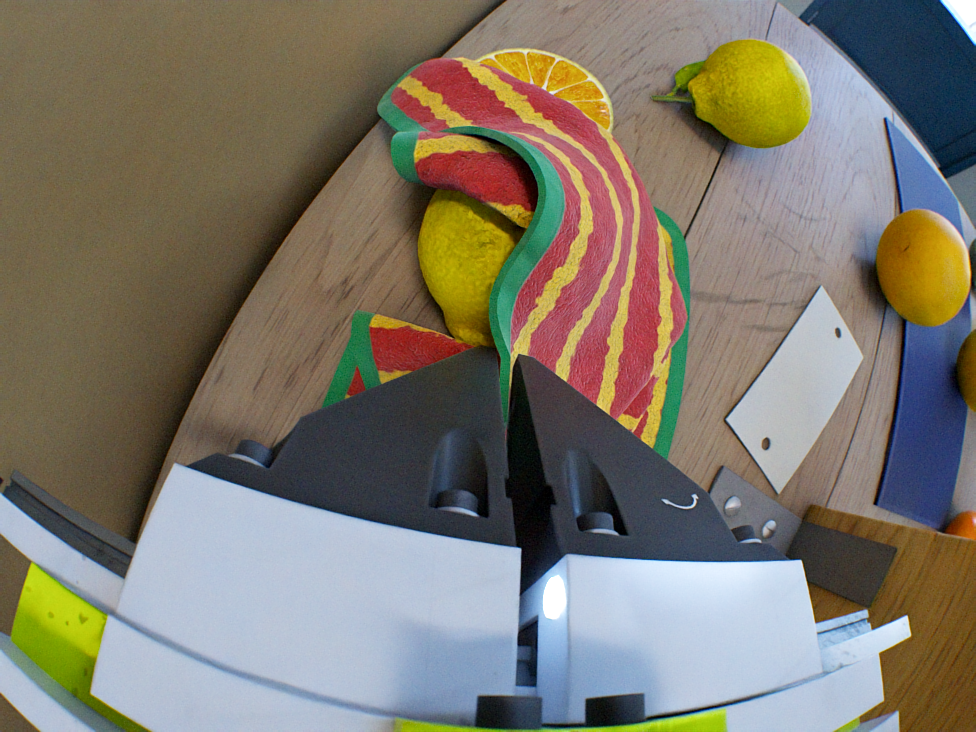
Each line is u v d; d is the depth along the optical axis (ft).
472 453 0.216
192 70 0.248
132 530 0.509
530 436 0.253
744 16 0.692
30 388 0.234
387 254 0.572
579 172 0.368
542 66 0.520
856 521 0.473
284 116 0.414
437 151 0.362
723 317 0.606
